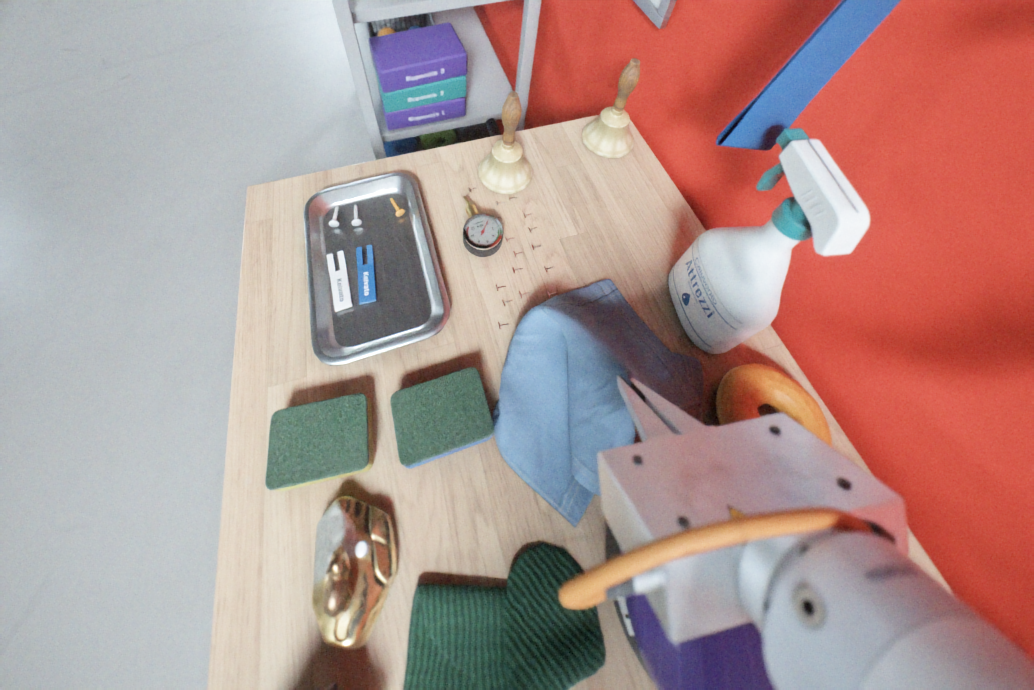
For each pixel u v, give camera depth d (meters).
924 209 0.354
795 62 0.344
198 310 1.435
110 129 1.951
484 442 0.448
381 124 1.260
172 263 1.541
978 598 0.372
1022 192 0.296
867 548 0.180
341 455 0.415
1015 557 0.341
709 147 0.585
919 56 0.337
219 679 0.348
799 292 0.489
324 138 1.912
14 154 1.861
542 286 0.553
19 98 2.080
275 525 0.407
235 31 2.416
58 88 2.124
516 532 0.404
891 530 0.220
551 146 0.700
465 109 1.259
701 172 0.610
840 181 0.330
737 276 0.421
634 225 0.608
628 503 0.235
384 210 0.623
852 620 0.160
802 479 0.238
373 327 0.520
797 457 0.254
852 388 0.449
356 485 0.426
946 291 0.350
